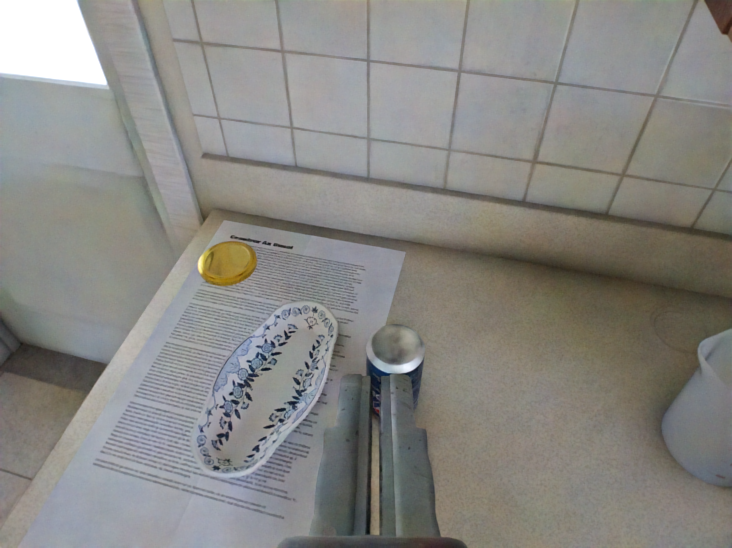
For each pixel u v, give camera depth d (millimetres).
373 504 540
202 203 885
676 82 549
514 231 734
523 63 577
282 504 540
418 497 136
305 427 598
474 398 622
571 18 531
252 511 535
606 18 522
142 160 986
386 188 736
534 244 742
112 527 524
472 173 698
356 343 676
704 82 542
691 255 688
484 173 693
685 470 560
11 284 1486
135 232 1158
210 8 620
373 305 718
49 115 962
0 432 1557
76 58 873
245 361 636
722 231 664
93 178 1067
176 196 865
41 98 936
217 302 723
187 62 682
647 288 736
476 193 720
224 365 617
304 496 546
